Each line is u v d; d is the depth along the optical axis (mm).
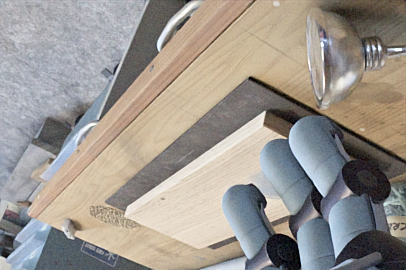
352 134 528
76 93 2429
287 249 166
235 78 508
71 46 2128
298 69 472
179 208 756
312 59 411
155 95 570
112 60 2135
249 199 175
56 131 2705
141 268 1775
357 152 550
